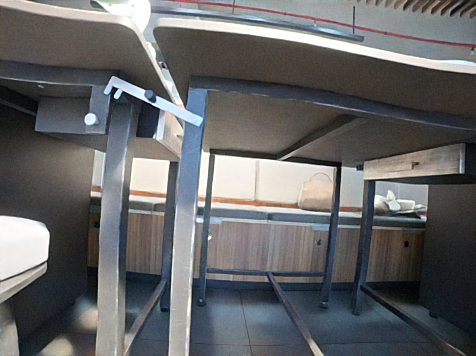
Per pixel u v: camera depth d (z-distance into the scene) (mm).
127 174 406
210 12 2227
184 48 268
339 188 1032
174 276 324
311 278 1171
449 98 316
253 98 357
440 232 930
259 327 836
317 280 1174
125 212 410
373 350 713
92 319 759
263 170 1608
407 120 364
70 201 756
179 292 324
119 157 389
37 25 233
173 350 321
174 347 321
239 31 233
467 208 829
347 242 1191
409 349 728
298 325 574
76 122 445
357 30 2749
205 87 336
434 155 585
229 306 992
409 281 1261
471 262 802
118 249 386
